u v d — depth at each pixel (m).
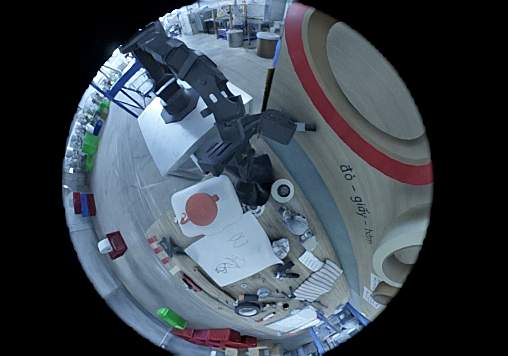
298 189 0.357
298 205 0.354
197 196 0.170
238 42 1.233
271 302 0.327
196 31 1.426
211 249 0.345
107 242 0.708
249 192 0.299
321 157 0.157
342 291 0.319
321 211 0.305
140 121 0.397
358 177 0.103
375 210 0.088
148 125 0.394
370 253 0.110
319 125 0.120
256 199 0.342
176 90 0.311
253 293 0.332
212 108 0.137
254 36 1.414
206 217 0.169
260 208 0.350
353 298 0.274
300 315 0.301
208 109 0.133
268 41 0.921
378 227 0.085
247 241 0.347
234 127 0.162
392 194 0.053
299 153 0.241
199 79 0.107
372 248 0.103
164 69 1.137
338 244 0.290
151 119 0.396
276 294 0.331
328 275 0.330
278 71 0.102
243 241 0.347
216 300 0.326
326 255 0.341
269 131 0.134
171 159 0.382
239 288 0.334
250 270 0.340
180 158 0.391
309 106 0.111
